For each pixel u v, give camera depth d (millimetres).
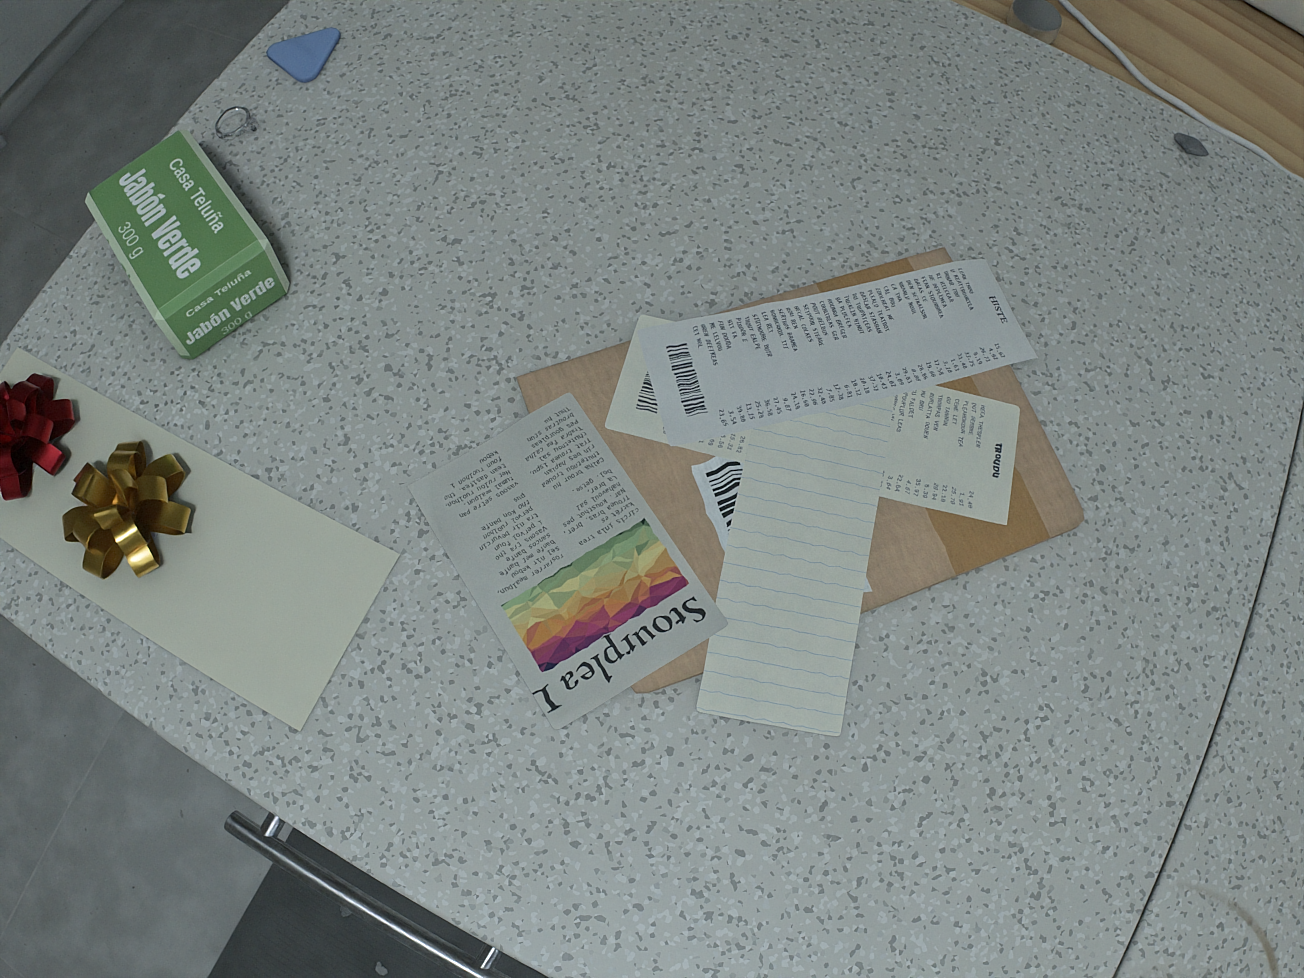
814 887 406
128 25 1702
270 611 445
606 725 430
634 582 447
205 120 544
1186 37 706
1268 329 498
